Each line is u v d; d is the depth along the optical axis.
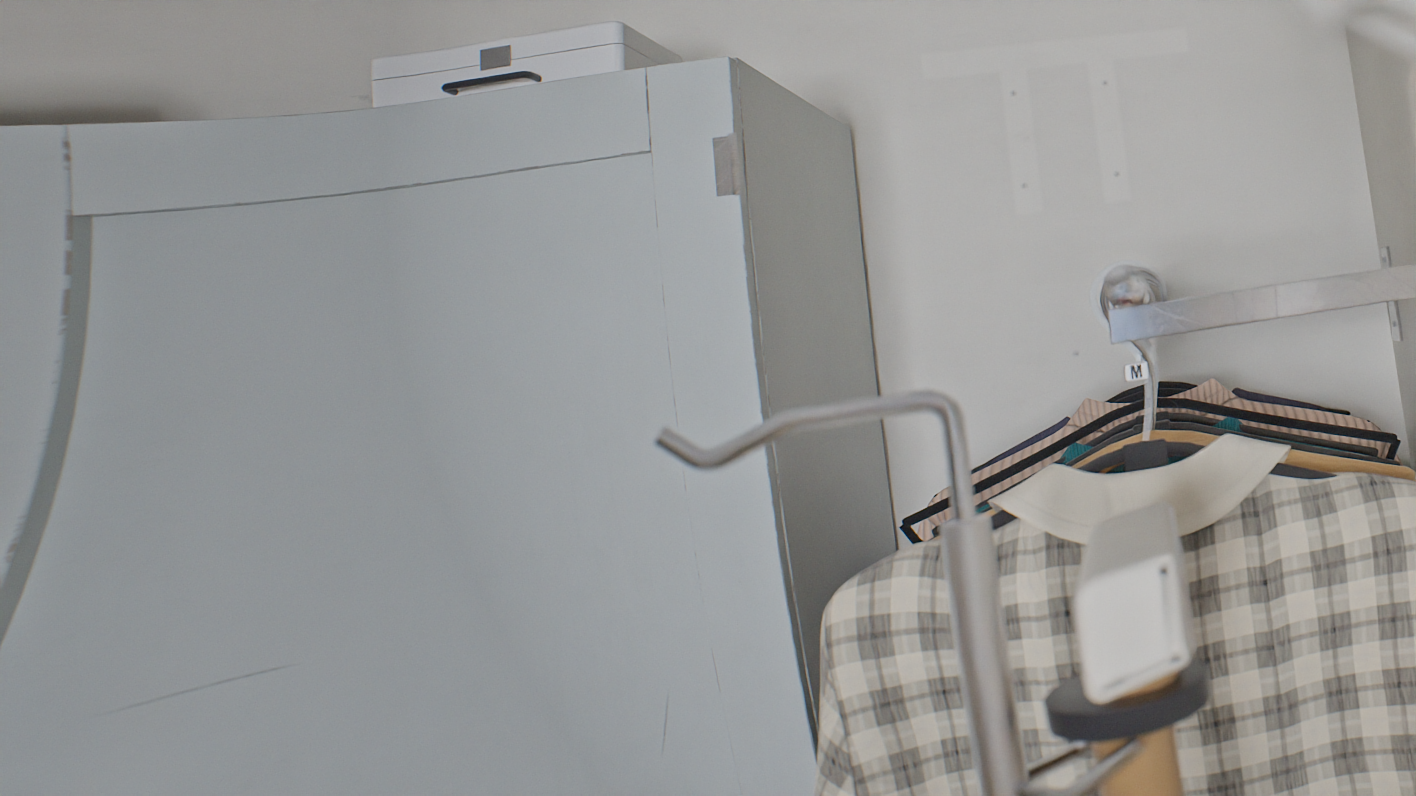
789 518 0.913
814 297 1.075
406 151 0.864
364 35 1.224
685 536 0.875
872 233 1.298
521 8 1.261
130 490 0.820
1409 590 0.785
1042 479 0.781
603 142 0.896
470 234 0.873
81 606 0.812
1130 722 0.476
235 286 0.841
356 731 0.816
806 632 0.903
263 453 0.829
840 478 1.075
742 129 0.934
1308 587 0.776
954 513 0.507
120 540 0.817
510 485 0.853
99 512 0.818
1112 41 1.370
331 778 0.813
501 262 0.875
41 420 0.815
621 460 0.873
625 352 0.885
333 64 1.215
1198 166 1.368
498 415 0.859
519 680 0.834
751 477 0.883
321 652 0.819
